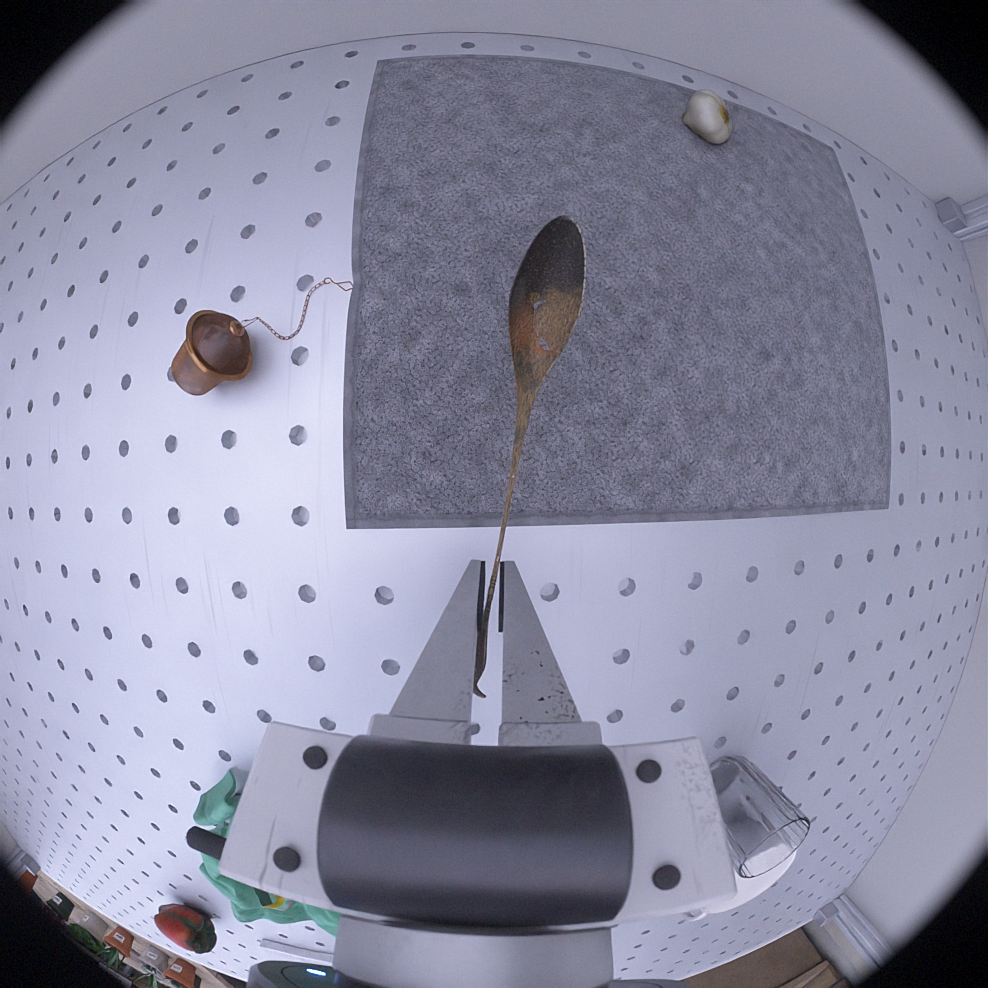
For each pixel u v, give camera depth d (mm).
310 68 211
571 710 116
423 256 230
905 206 252
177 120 204
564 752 75
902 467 269
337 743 86
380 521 241
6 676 230
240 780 254
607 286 238
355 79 216
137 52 120
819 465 257
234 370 209
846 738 291
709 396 247
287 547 243
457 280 233
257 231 224
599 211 234
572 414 243
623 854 52
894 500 271
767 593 266
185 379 200
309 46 203
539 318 176
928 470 273
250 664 247
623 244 236
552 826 56
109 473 230
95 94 137
